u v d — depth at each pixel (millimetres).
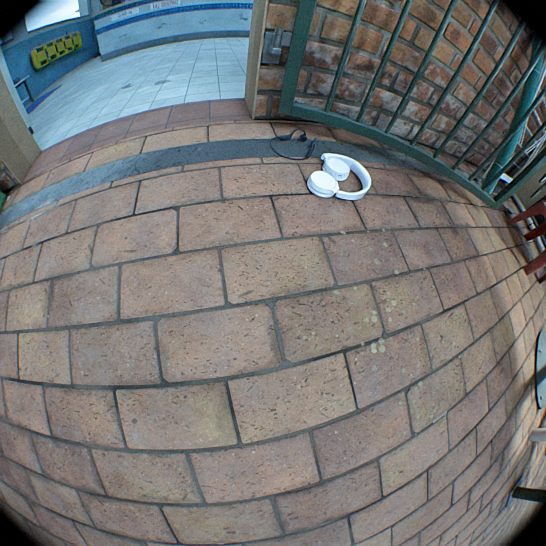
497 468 227
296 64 377
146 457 235
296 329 359
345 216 472
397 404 321
